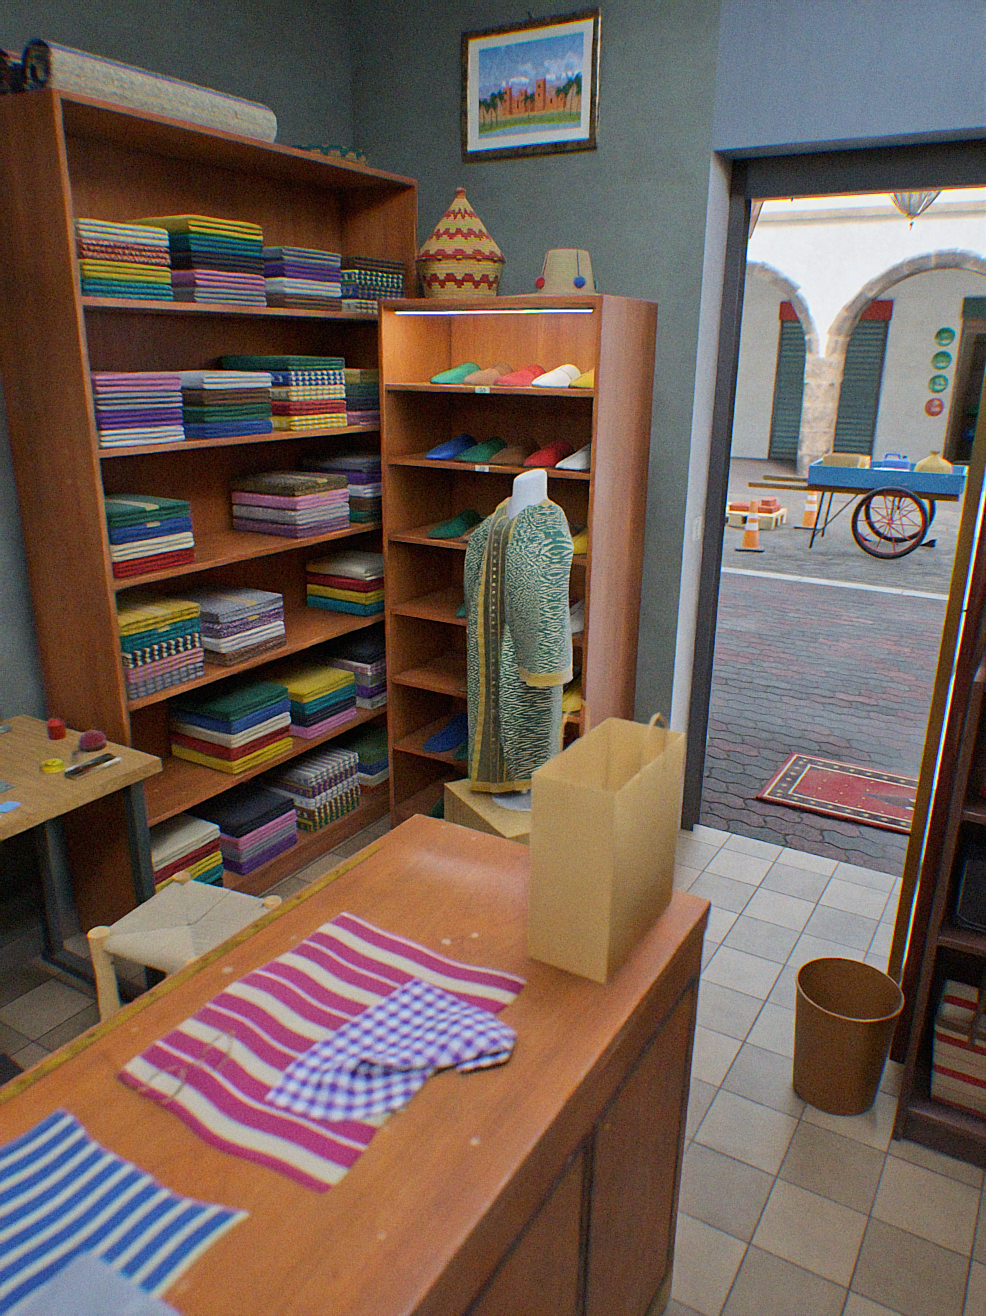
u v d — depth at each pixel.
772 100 2.704
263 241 3.149
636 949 1.458
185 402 2.710
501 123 3.126
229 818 3.147
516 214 3.192
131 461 2.858
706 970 2.852
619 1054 1.310
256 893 3.209
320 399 3.074
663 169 2.910
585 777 1.507
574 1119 1.210
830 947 2.968
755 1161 2.172
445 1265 0.949
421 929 1.503
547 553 2.521
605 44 2.900
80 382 2.325
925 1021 2.269
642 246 3.005
